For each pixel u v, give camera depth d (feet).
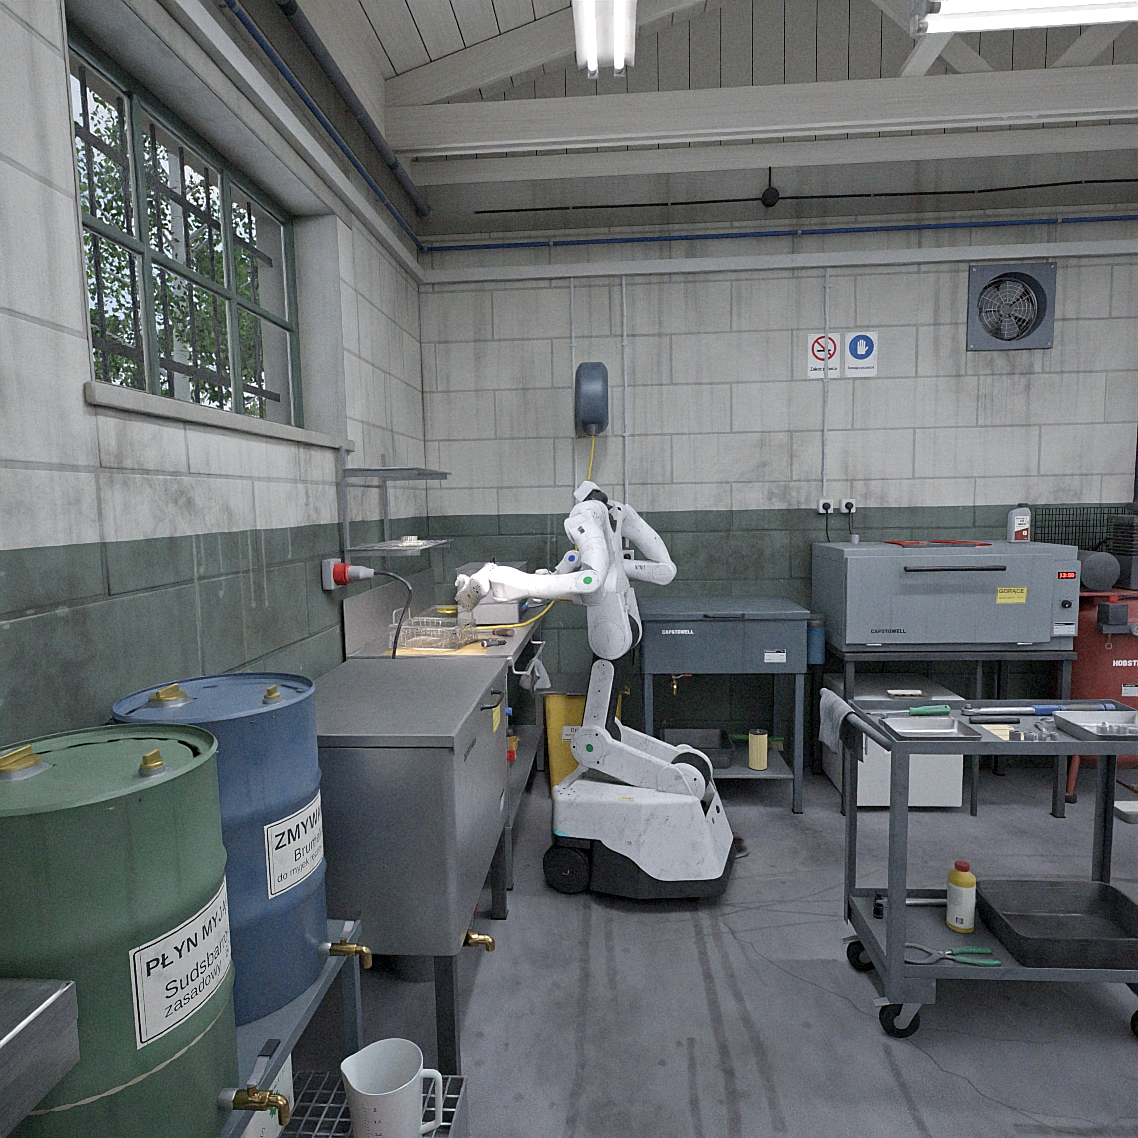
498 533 12.398
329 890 5.536
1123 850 9.339
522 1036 6.299
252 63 6.565
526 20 10.365
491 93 11.787
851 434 11.840
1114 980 5.875
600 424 11.097
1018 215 11.349
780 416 11.885
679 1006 6.632
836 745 6.210
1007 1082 5.703
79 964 2.926
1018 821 10.222
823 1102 5.550
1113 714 6.362
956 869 6.602
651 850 8.125
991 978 5.942
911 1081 5.731
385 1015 6.593
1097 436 11.587
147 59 5.515
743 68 11.553
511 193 11.818
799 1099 5.582
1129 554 10.656
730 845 8.864
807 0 11.392
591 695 8.826
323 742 5.418
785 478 11.982
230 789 4.064
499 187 11.821
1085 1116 5.378
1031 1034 6.202
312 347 8.681
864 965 7.042
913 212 11.438
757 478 12.011
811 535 12.044
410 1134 4.589
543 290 11.947
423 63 10.555
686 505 12.130
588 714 8.865
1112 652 10.401
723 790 11.518
